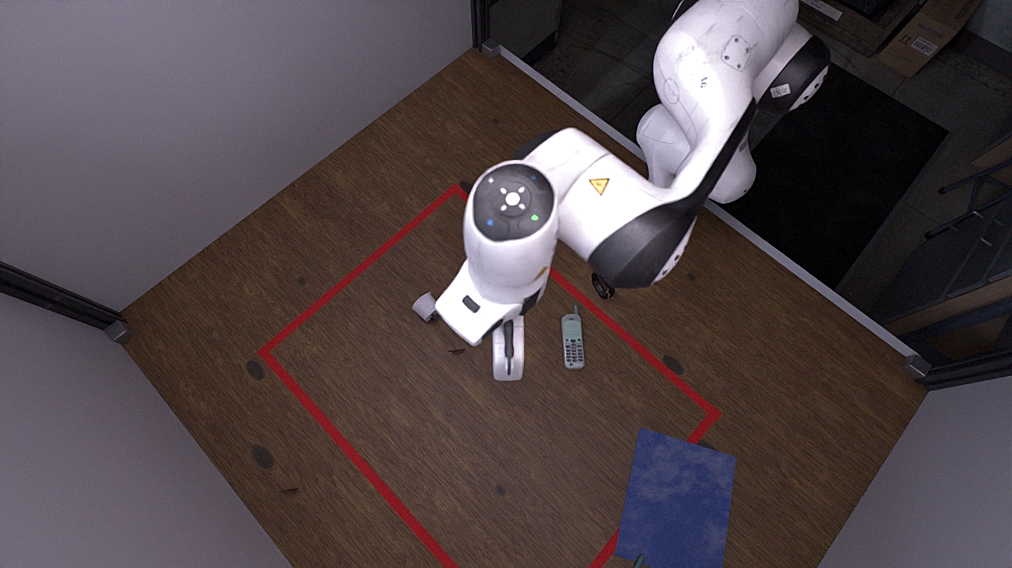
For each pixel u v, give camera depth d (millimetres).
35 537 565
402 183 1348
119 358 1109
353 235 1288
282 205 1319
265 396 1135
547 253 434
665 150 971
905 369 1160
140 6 809
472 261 457
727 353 1183
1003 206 1644
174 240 1182
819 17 2534
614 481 1076
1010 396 931
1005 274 1361
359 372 1157
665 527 1042
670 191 455
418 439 1104
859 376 1166
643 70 2467
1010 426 877
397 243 1281
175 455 974
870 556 920
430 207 1321
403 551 1022
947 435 992
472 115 1435
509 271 433
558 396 1142
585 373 1162
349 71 1232
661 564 1017
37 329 921
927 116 2379
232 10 922
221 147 1105
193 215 1174
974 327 1539
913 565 825
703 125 505
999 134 2177
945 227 2059
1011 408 906
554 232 419
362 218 1307
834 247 2114
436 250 1275
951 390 1089
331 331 1193
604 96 2404
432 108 1443
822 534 1042
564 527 1042
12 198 860
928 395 1145
